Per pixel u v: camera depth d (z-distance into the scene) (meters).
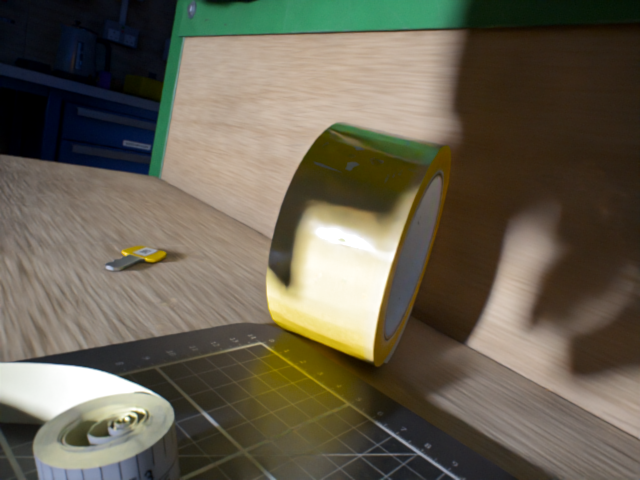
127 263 0.257
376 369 0.209
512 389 0.224
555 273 0.236
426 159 0.176
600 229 0.221
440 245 0.287
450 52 0.288
